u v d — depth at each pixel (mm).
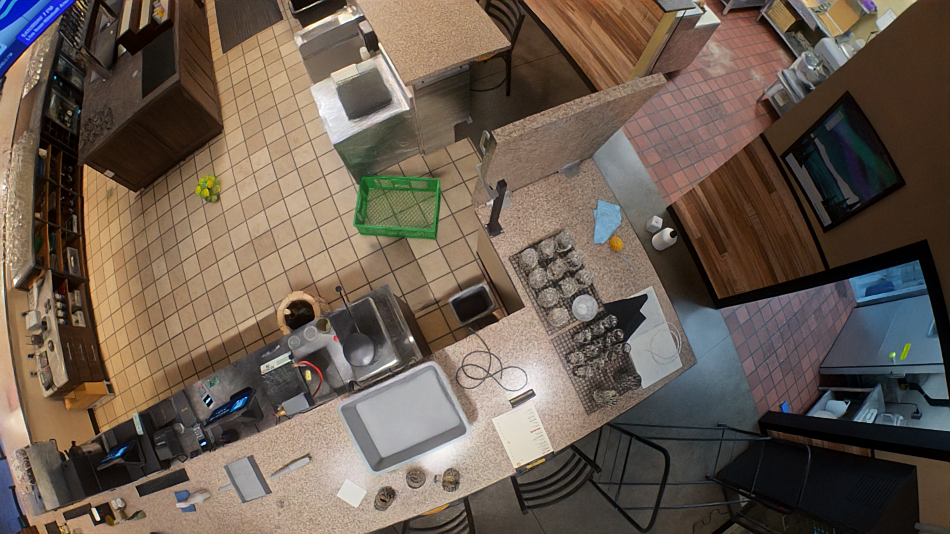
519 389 1986
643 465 2911
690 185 3328
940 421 1505
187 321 3089
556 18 3262
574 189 2173
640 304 2052
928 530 910
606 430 2969
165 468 1974
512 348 2028
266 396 2172
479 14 2397
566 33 3274
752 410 2972
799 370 3025
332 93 2619
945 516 845
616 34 2645
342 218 3249
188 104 2746
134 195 3308
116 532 1734
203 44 3285
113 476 1829
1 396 1854
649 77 1286
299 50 2620
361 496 1885
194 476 1867
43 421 2092
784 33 3537
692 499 2840
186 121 2907
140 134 2621
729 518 2784
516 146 1356
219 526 1813
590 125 1500
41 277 2439
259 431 2132
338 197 3281
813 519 1527
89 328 2923
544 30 3577
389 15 2398
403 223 3236
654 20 2174
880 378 2359
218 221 3249
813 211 1686
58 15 1007
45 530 1648
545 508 2858
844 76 1100
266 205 3271
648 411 2992
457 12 2400
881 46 820
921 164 871
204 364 3027
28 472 1736
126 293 3125
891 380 2206
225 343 3063
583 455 2143
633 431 2965
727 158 3391
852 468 1577
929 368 1548
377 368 1811
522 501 1986
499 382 1999
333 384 2183
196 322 3089
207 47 3405
